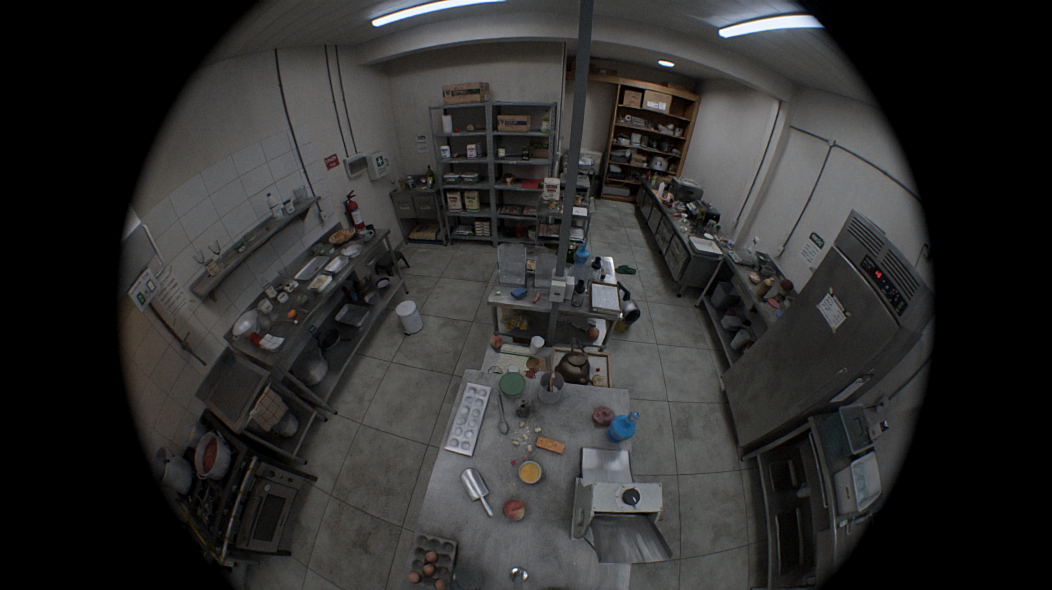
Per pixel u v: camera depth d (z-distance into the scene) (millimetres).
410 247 3714
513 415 1095
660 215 3365
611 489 651
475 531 746
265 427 1117
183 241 774
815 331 1037
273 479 1016
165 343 675
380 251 2289
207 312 1043
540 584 608
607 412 1066
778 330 1382
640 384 2162
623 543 526
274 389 1654
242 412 1002
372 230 2218
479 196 3585
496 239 3567
